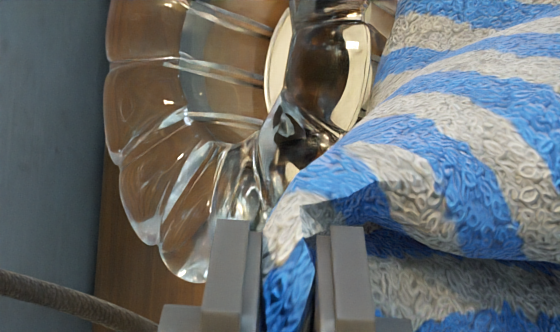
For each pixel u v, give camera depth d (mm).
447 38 373
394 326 205
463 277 247
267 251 215
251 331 183
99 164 543
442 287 242
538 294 259
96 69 542
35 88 522
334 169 222
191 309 207
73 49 534
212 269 195
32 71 521
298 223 215
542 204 232
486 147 232
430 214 226
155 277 508
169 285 503
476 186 228
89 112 540
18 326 515
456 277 245
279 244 214
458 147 230
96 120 542
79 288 535
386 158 224
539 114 237
